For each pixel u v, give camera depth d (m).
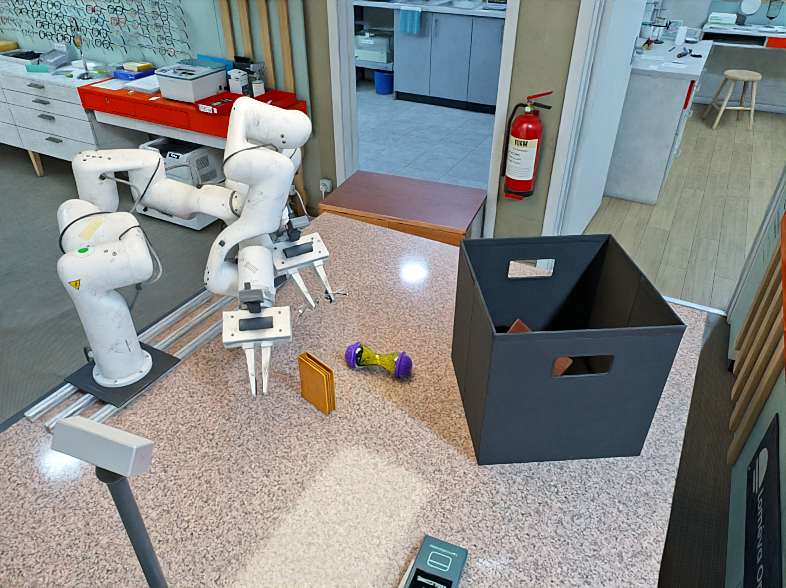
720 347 2.733
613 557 0.998
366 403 1.298
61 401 1.296
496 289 1.319
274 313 1.206
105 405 1.292
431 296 1.645
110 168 1.343
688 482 2.104
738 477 1.741
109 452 0.516
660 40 4.258
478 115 5.618
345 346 1.462
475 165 4.576
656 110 3.690
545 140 2.867
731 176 4.396
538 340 0.984
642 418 1.115
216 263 1.249
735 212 3.897
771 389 1.659
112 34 3.827
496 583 0.959
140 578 0.966
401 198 3.138
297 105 3.304
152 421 1.253
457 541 1.021
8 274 3.245
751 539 1.410
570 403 1.077
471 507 1.078
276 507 1.077
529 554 1.002
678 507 2.018
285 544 1.016
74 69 3.937
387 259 1.813
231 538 1.025
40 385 2.513
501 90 2.833
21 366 2.614
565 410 1.086
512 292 1.327
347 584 0.957
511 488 1.112
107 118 3.658
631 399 1.083
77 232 1.230
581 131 2.915
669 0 5.640
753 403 1.735
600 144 3.308
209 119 3.195
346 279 1.718
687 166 4.559
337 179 3.583
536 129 2.718
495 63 5.341
